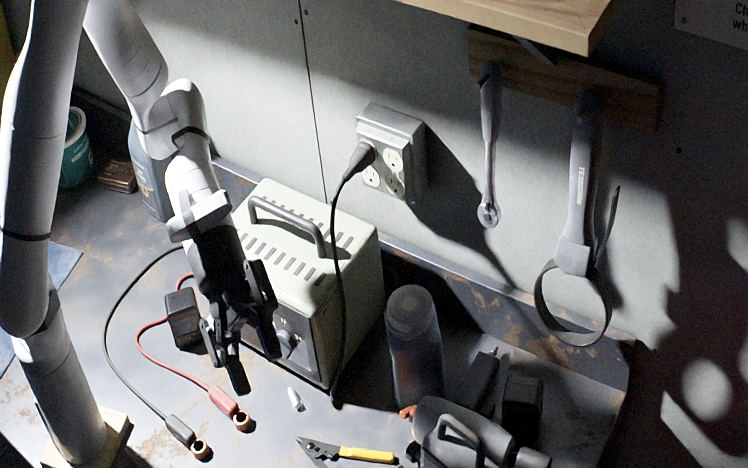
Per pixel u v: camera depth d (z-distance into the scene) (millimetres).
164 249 1590
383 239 1439
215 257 1074
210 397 1316
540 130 1182
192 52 1537
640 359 1267
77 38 968
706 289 1141
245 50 1450
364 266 1340
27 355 1109
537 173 1219
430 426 1207
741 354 1155
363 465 1232
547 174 1209
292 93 1431
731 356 1167
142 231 1629
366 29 1276
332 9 1296
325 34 1327
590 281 1143
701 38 987
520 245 1298
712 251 1109
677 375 1240
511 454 1181
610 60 1072
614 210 1089
